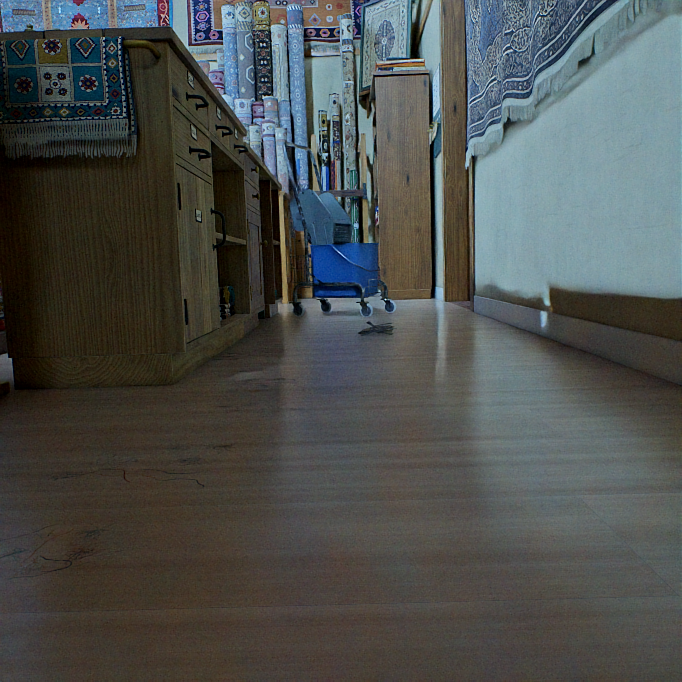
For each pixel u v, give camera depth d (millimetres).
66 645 498
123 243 1601
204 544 675
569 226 2134
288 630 509
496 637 490
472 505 759
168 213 1592
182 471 924
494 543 654
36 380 1641
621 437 1026
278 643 492
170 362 1633
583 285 2023
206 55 6343
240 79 5914
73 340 1629
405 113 5148
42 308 1621
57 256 1606
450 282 4814
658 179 1518
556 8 2064
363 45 6206
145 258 1605
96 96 1473
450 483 837
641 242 1616
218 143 2145
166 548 668
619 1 1607
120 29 1532
